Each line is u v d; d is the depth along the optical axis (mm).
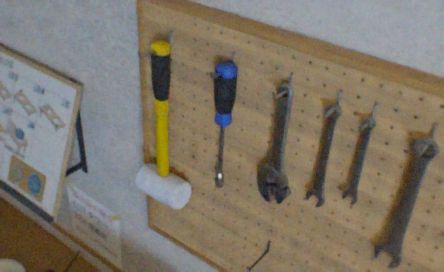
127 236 1240
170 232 1067
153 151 979
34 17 1080
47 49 1102
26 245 1484
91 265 1431
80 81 1074
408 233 690
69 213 1392
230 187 882
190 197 968
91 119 1112
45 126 1120
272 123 758
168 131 923
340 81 655
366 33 628
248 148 813
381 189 687
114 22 921
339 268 801
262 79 734
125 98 1000
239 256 952
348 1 625
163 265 1191
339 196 738
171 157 951
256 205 860
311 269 843
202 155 892
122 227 1236
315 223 792
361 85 638
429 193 644
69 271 1410
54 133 1105
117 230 1256
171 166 963
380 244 706
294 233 831
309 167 750
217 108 773
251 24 710
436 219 654
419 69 606
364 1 612
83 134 1161
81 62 1041
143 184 945
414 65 608
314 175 750
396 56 617
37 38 1108
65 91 1073
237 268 973
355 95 650
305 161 750
